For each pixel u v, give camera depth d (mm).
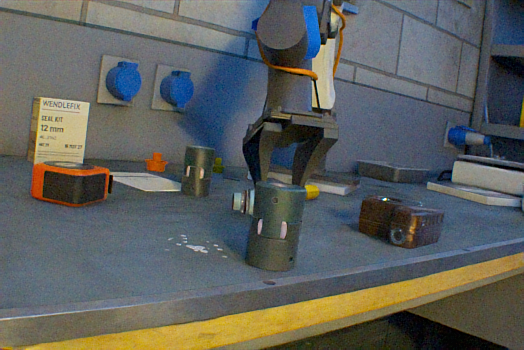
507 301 1284
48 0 926
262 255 434
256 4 1246
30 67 907
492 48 1969
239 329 378
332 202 877
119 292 335
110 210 578
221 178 995
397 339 1923
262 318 392
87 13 981
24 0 897
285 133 674
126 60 1022
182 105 1074
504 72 2161
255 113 1270
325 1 715
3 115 889
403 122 1681
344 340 1696
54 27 924
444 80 1853
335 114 1048
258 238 436
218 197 772
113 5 1013
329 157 1469
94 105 1002
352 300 464
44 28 912
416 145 1752
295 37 616
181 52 1110
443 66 1835
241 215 659
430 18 1739
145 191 735
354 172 1553
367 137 1568
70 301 306
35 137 841
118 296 328
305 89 678
